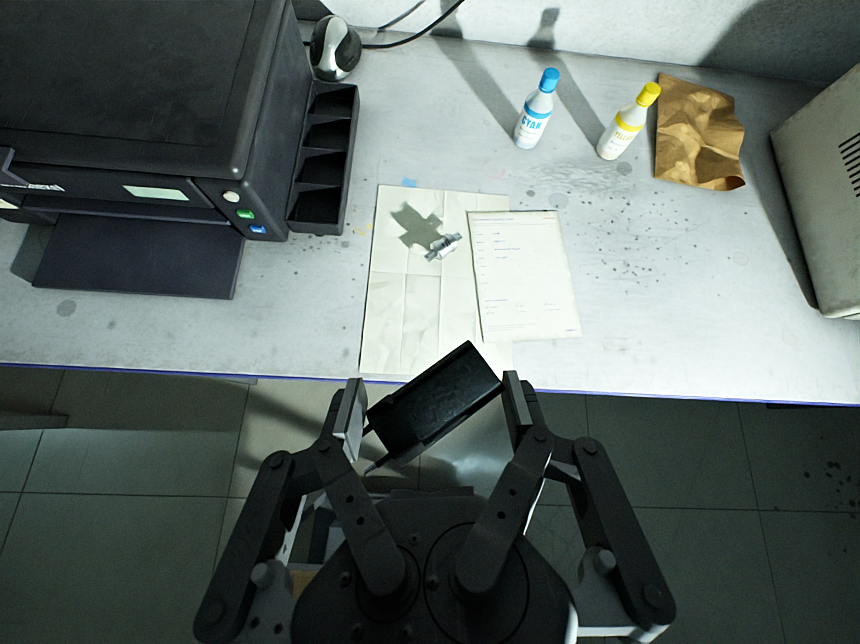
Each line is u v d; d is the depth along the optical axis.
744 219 0.570
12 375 1.100
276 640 0.098
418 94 0.586
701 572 1.107
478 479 1.129
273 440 1.110
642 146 0.596
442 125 0.572
